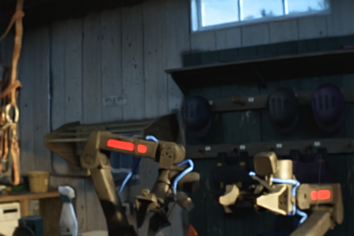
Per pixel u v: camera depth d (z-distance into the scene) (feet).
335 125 9.793
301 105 10.371
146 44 12.506
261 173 3.713
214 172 11.397
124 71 12.811
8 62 14.399
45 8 14.367
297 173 9.992
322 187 4.360
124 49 12.838
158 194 4.605
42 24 14.290
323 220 4.354
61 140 12.156
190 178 4.624
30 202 12.043
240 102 10.877
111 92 12.995
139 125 11.988
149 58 12.446
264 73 10.778
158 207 4.605
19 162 14.607
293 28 10.617
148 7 12.518
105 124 12.464
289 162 3.811
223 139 11.315
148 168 12.355
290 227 10.448
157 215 4.706
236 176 10.654
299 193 3.879
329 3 10.204
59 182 13.819
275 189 3.435
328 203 4.573
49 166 13.898
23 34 14.800
